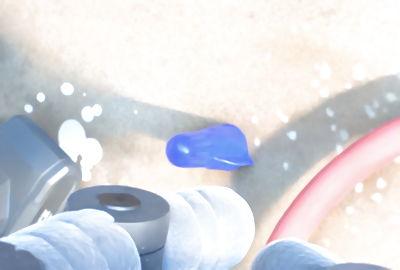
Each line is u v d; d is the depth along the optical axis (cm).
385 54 24.6
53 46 35.2
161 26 30.8
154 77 31.2
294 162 27.1
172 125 30.8
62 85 35.0
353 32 25.3
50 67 35.5
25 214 33.1
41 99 35.9
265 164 27.9
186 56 30.0
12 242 11.2
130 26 31.9
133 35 31.8
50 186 32.7
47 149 33.4
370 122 25.1
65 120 35.0
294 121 27.0
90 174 34.2
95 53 33.4
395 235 24.8
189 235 14.0
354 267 15.4
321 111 26.3
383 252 25.1
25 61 36.6
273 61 27.4
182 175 30.6
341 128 25.8
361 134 25.3
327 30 25.9
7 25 37.4
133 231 12.9
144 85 31.6
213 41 29.1
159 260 13.6
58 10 34.8
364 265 15.6
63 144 35.2
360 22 25.1
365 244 25.5
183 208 14.3
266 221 28.1
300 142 26.9
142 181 32.1
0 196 33.2
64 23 34.6
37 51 36.0
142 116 31.8
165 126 31.0
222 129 27.7
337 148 25.9
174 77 30.5
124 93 32.4
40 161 33.1
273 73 27.4
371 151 22.9
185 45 30.0
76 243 11.7
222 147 27.2
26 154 33.4
